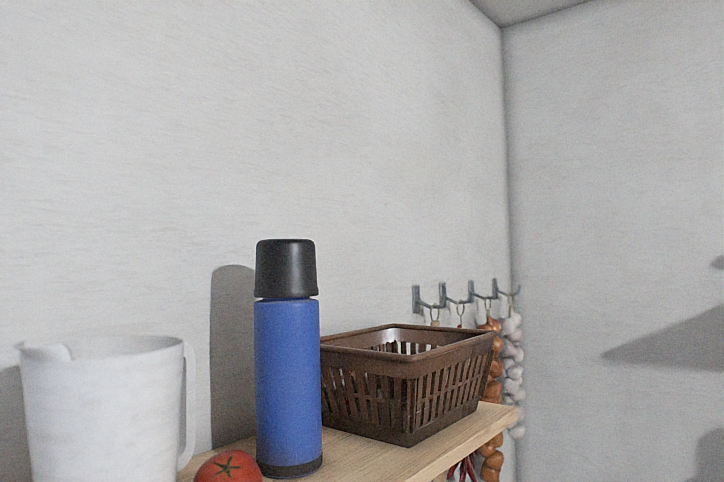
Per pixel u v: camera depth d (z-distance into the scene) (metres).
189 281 0.599
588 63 1.273
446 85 1.145
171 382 0.382
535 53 1.365
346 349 0.632
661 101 1.162
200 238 0.614
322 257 0.788
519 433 1.227
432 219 1.064
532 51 1.371
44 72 0.478
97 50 0.521
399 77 0.989
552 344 1.317
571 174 1.297
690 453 1.102
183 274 0.593
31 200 0.465
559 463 1.293
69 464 0.334
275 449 0.521
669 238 1.146
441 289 1.073
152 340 0.452
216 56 0.644
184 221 0.598
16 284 0.452
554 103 1.329
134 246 0.546
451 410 0.679
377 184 0.913
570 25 1.304
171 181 0.586
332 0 0.836
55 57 0.487
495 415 0.725
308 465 0.528
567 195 1.302
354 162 0.863
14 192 0.454
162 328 0.568
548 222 1.333
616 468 1.203
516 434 1.229
